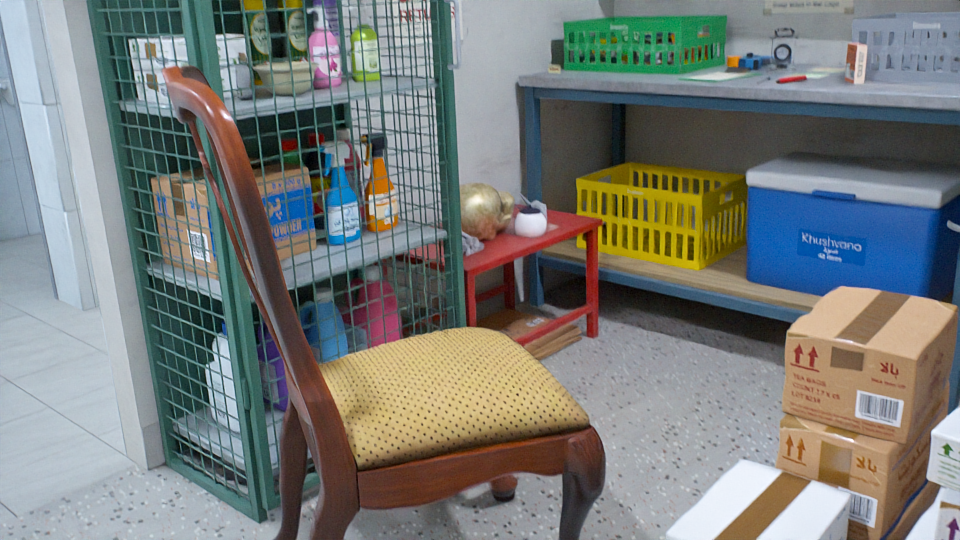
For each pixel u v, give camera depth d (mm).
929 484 1553
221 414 2239
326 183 2380
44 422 2586
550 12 3190
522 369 1649
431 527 2005
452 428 1516
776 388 2599
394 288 2586
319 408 1412
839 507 1323
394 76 2326
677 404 2527
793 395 1441
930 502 1571
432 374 1625
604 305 3308
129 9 1858
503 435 1538
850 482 1386
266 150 2368
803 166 2738
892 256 2510
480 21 2926
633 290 3452
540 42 3178
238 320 1891
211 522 2062
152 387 2262
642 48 2953
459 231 2340
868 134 2955
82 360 3013
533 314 3249
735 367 2747
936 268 2494
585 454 1559
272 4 2304
